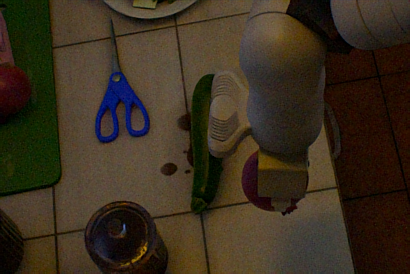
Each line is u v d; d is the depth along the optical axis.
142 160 1.257
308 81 0.730
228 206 1.210
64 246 1.215
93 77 1.328
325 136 1.238
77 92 1.320
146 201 1.229
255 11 0.730
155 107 1.292
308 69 0.717
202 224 1.203
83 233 1.219
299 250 1.170
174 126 1.274
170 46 1.335
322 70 0.804
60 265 1.203
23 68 1.338
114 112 1.286
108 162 1.262
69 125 1.297
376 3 0.647
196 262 1.181
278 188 0.932
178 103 1.290
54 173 1.253
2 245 1.130
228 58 1.313
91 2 1.389
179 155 1.253
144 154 1.261
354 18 0.663
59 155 1.270
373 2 0.648
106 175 1.254
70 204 1.241
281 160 0.895
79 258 1.204
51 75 1.326
